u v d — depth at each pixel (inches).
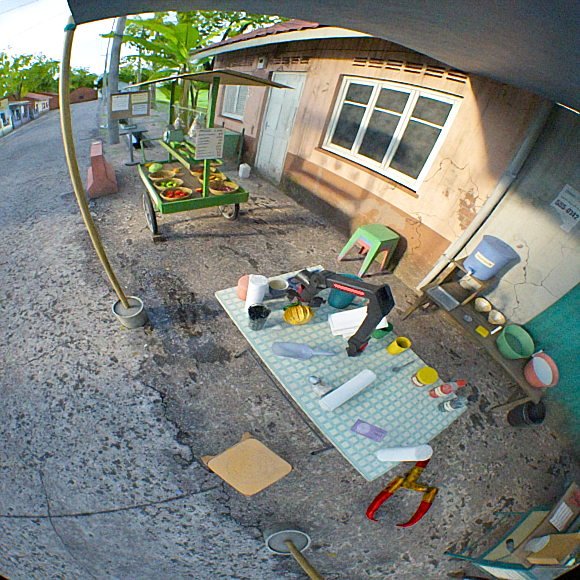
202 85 218.42
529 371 53.11
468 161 62.07
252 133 147.46
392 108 74.45
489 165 57.29
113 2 6.77
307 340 46.01
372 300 33.59
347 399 36.54
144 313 71.17
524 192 52.45
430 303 91.72
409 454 24.51
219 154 71.75
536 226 53.51
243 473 34.87
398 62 56.49
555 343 57.59
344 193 111.03
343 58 70.67
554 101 28.50
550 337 58.81
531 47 6.58
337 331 47.05
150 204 88.21
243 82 64.78
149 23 110.57
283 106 118.22
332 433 33.61
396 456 26.70
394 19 12.77
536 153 43.59
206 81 78.99
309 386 39.40
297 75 97.85
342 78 80.15
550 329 58.99
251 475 34.74
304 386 39.30
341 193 112.47
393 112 74.91
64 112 23.69
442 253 84.22
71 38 12.62
